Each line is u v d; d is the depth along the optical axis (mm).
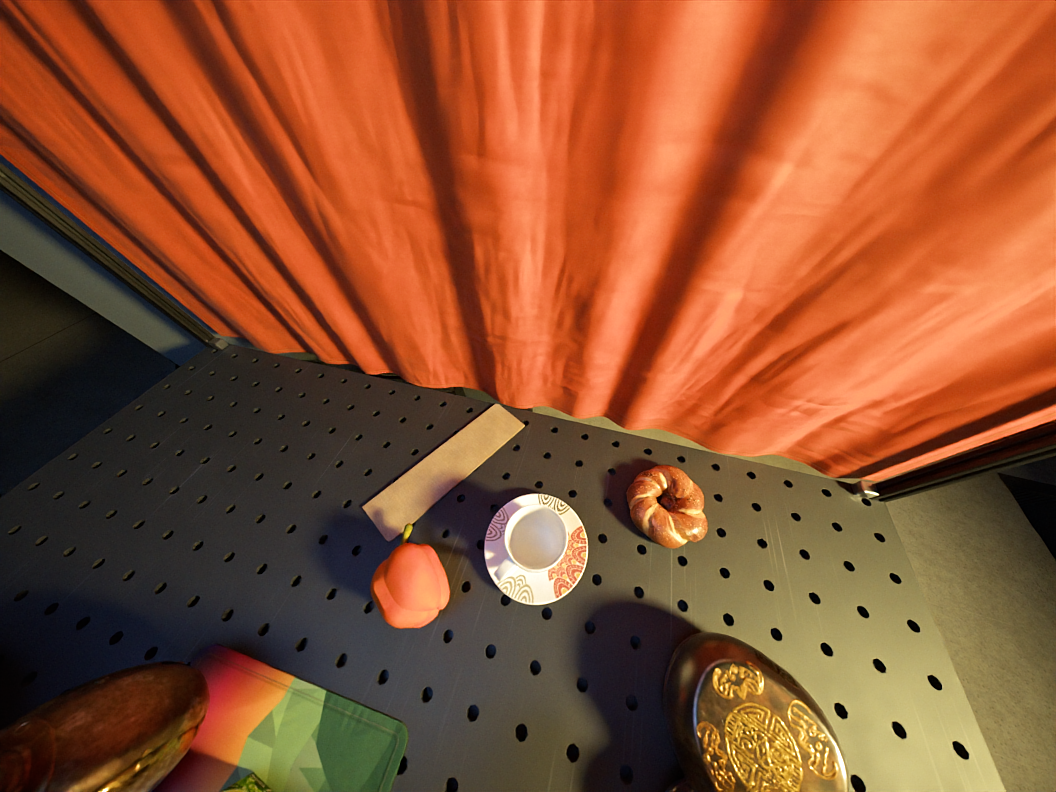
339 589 360
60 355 1624
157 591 362
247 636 333
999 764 756
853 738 288
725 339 323
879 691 308
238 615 345
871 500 426
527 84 194
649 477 418
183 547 388
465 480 443
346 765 275
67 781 199
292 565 375
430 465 453
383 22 195
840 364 293
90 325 1775
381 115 237
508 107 202
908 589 362
